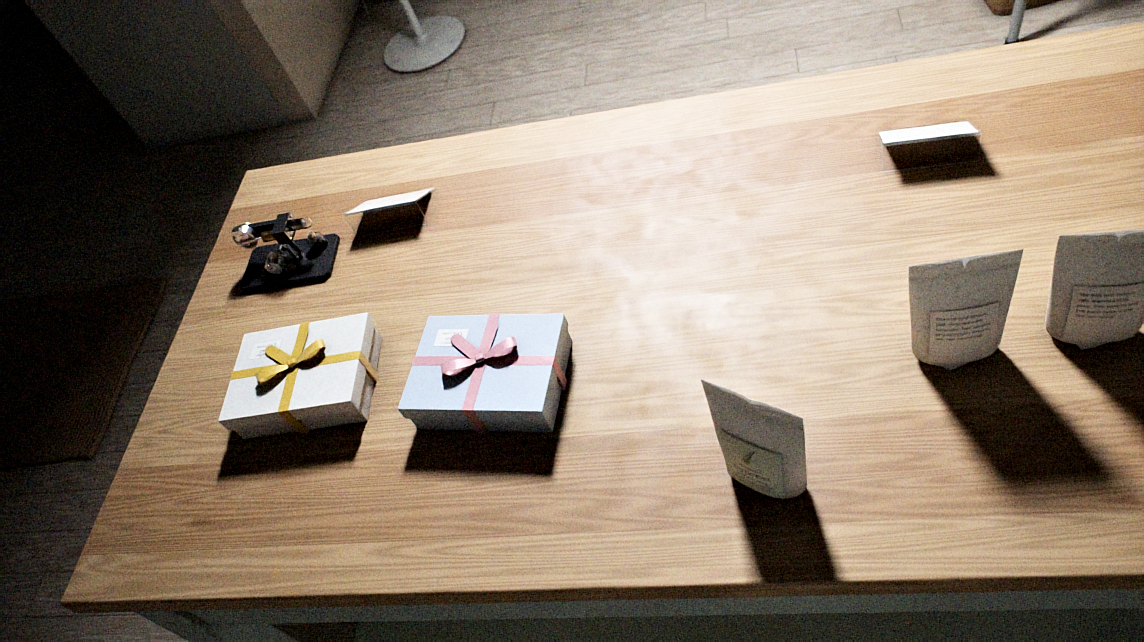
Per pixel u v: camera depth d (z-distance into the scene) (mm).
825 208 1068
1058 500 790
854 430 883
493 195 1245
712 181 1147
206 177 2894
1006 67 1131
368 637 1509
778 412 753
